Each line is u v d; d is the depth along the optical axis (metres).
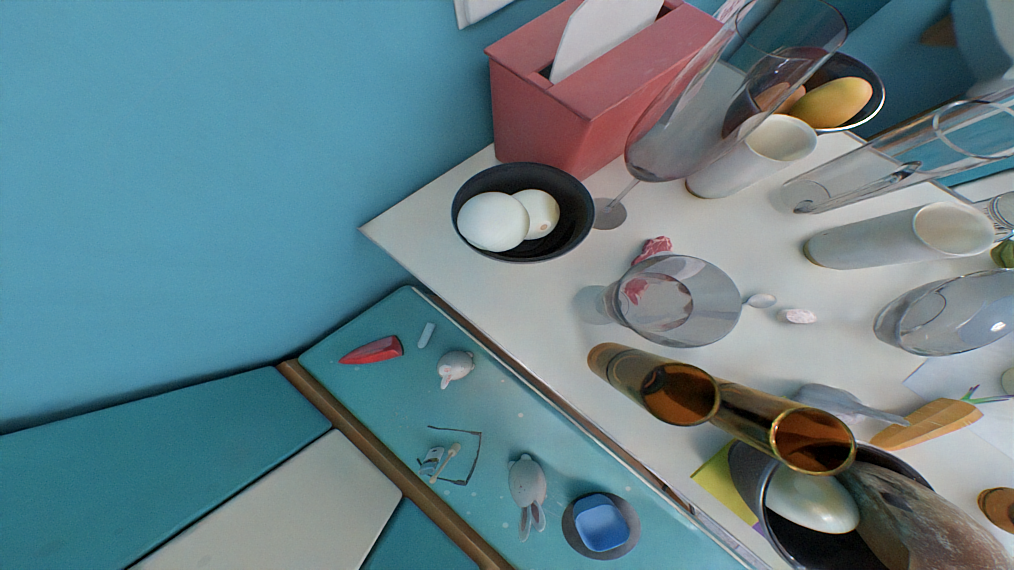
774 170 0.263
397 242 0.337
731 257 0.328
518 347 0.311
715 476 0.280
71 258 0.185
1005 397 0.271
